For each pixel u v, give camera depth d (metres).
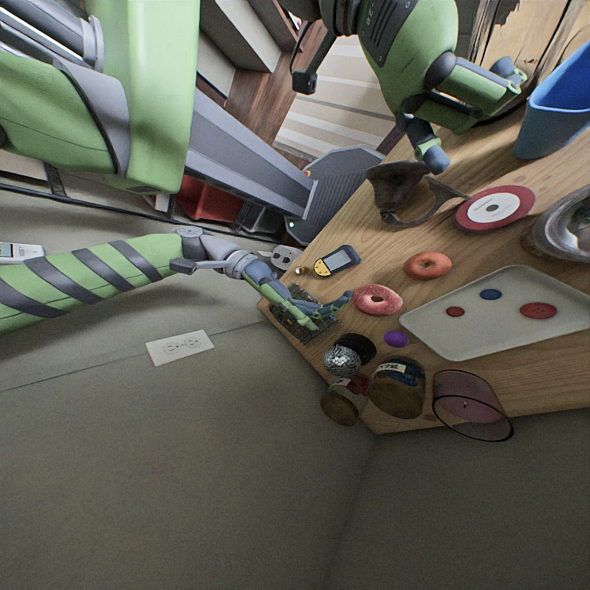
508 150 0.238
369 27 0.132
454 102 0.147
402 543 0.217
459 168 0.269
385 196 0.285
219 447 0.282
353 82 0.982
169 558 0.191
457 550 0.187
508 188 0.229
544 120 0.171
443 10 0.110
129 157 0.298
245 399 0.359
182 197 1.029
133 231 0.652
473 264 0.276
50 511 0.182
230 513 0.235
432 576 0.180
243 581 0.200
